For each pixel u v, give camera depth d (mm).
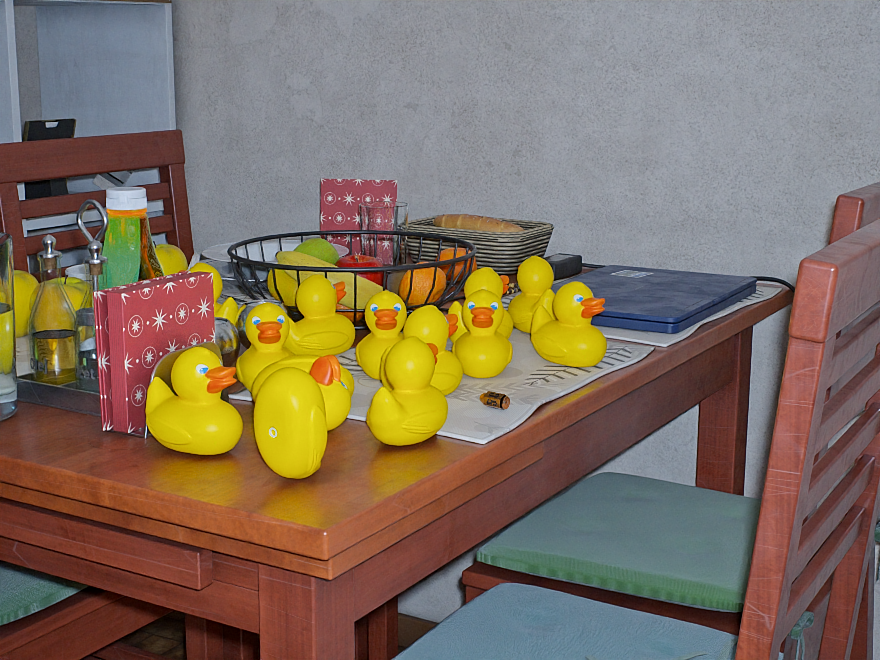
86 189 2615
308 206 2392
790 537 979
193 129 2496
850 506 1221
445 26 2184
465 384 1356
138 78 2495
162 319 1203
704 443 1929
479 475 1149
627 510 1743
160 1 2413
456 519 1233
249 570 1073
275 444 1037
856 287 990
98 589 1587
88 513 1113
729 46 1950
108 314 1165
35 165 1947
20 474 1114
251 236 2471
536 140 2137
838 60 1874
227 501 1017
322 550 961
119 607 1627
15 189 1917
